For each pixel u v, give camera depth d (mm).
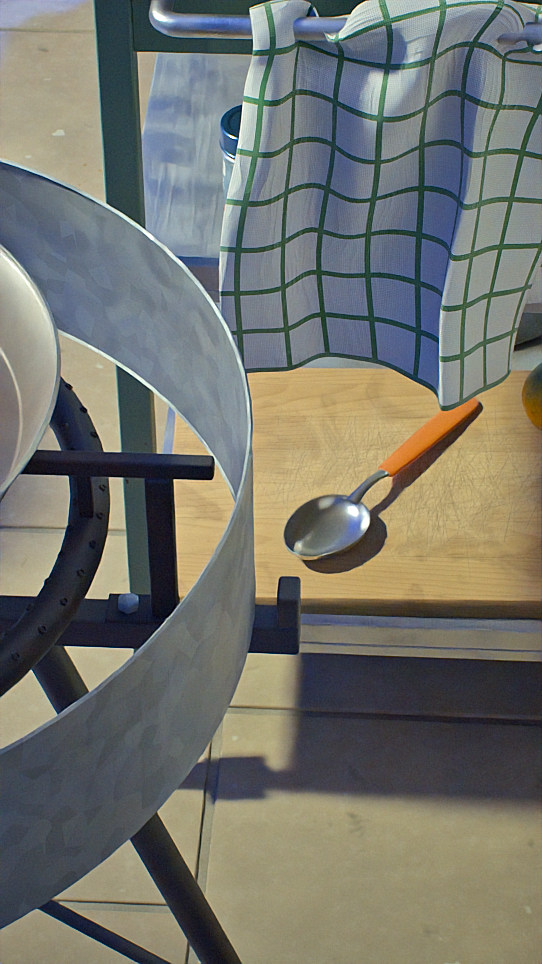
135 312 1512
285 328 1727
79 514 1343
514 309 1748
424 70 1609
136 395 1902
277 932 2055
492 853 2115
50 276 1554
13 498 2457
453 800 2160
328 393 2268
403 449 2187
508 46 1615
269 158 1640
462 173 1650
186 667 1255
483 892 2084
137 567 2016
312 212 1689
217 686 1307
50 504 2450
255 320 1718
